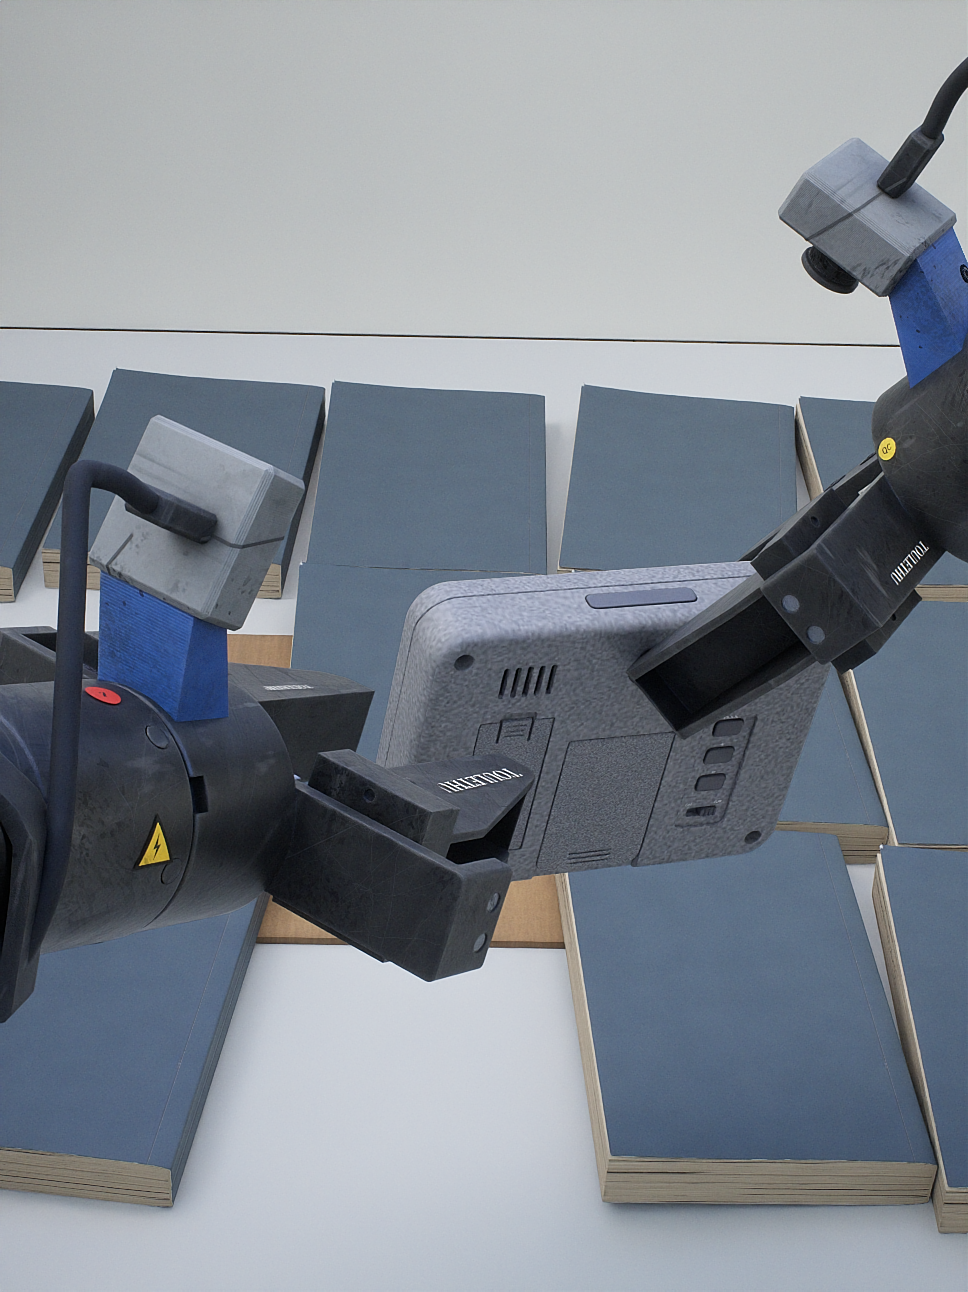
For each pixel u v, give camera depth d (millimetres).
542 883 962
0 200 1331
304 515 1205
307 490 1221
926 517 645
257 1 1272
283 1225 813
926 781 994
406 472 1201
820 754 1009
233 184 1326
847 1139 822
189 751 538
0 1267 795
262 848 558
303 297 1362
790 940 907
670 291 1360
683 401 1269
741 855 947
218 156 1318
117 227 1340
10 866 482
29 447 1214
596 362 1352
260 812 554
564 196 1330
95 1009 866
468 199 1331
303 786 568
